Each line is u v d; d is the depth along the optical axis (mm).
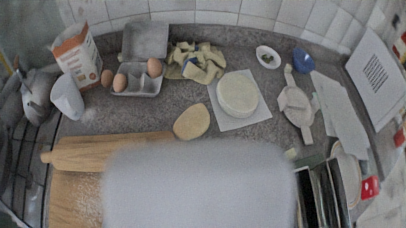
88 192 240
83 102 345
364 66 420
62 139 282
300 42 502
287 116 383
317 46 511
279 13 434
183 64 414
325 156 345
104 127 335
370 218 660
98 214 224
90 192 241
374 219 603
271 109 405
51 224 177
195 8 419
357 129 391
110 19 387
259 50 514
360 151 347
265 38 494
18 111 265
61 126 316
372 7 303
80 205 223
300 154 345
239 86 407
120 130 337
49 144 289
